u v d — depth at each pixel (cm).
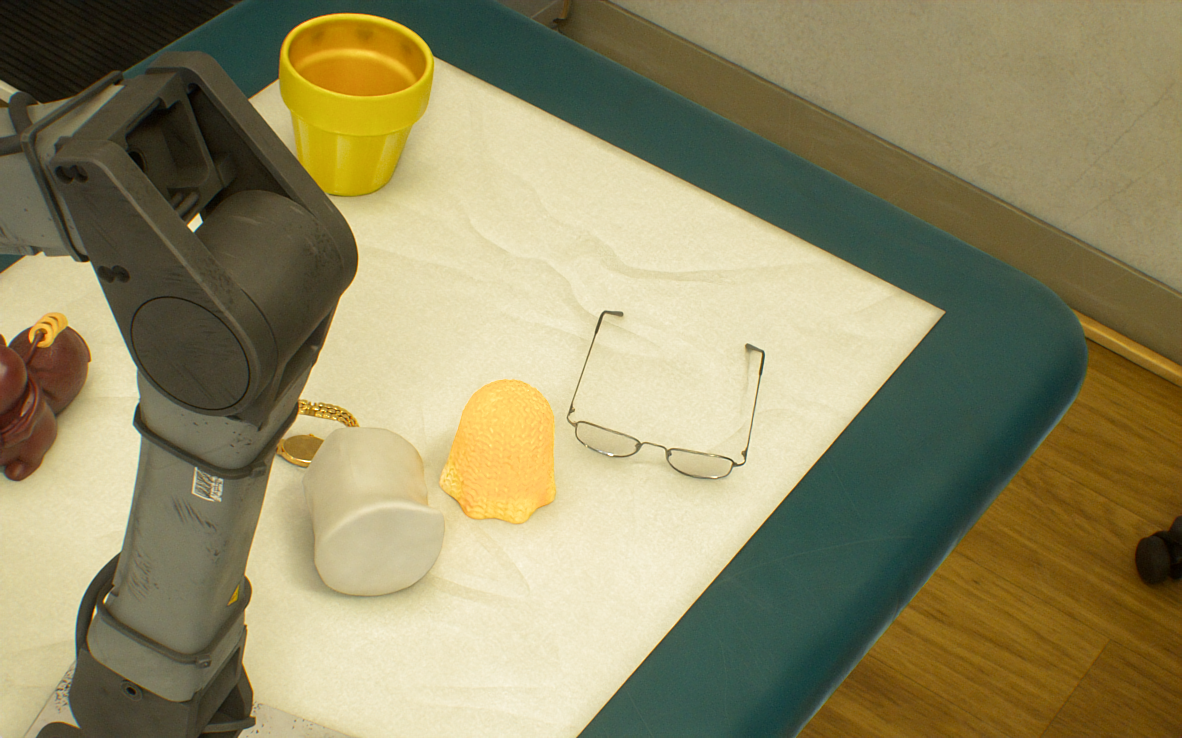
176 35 265.6
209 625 108.2
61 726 125.2
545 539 144.8
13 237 96.9
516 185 170.3
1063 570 254.6
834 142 293.8
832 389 159.3
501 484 143.5
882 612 148.4
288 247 95.7
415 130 173.3
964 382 162.4
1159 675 245.2
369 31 166.4
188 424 98.5
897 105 286.9
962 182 286.3
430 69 162.3
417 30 183.4
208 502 101.7
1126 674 244.6
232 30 179.8
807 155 297.1
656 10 300.4
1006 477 161.2
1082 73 270.1
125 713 112.6
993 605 249.1
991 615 248.0
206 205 99.6
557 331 159.1
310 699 132.7
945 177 287.0
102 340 151.6
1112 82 268.5
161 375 95.6
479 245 164.6
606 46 306.6
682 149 177.2
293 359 99.9
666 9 299.4
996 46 274.8
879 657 241.2
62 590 135.7
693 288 164.8
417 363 154.7
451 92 177.6
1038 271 286.1
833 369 160.8
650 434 153.1
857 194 176.6
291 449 146.2
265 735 128.3
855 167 293.9
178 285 92.3
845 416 157.6
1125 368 281.7
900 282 169.4
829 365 161.1
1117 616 250.7
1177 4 258.8
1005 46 274.2
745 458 150.2
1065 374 166.8
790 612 144.0
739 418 155.7
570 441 151.5
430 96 176.8
